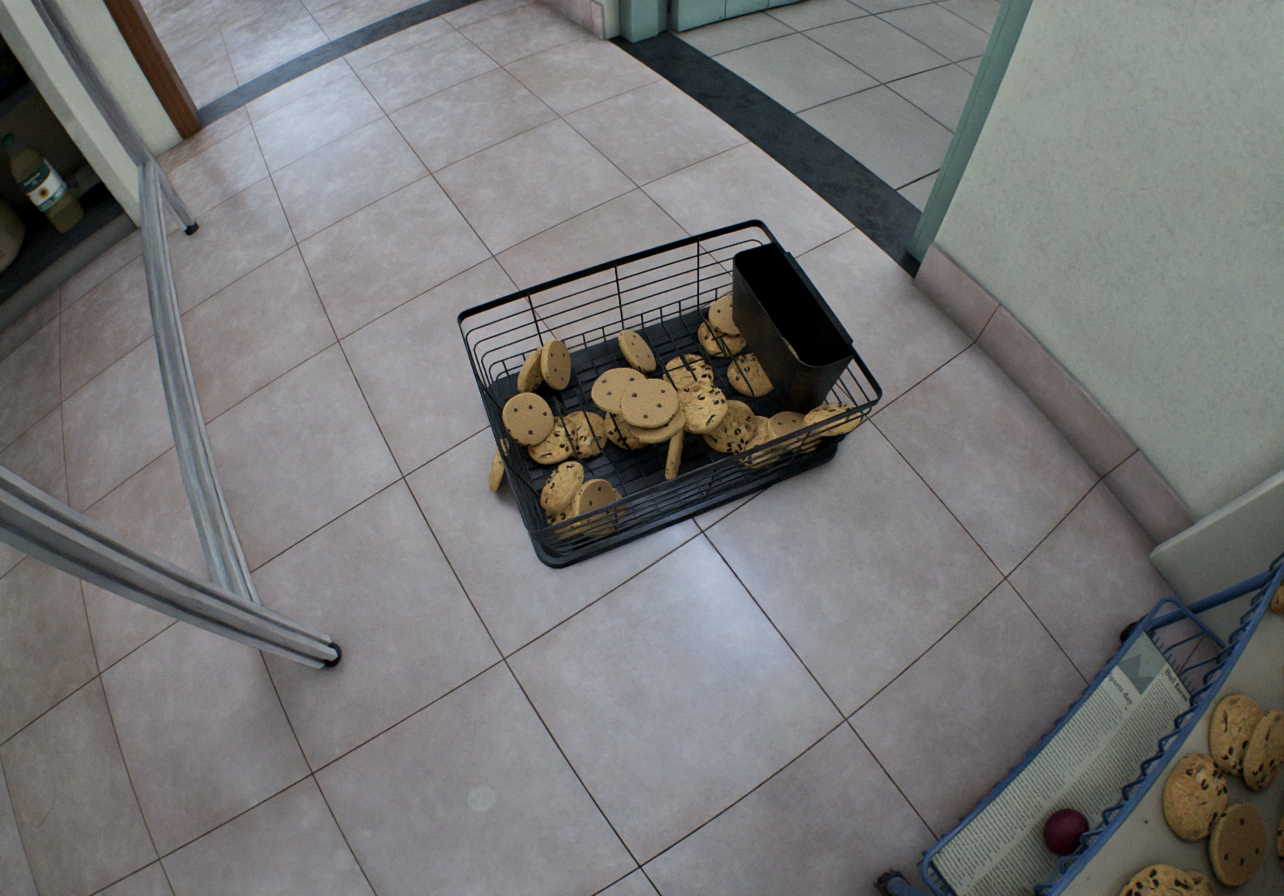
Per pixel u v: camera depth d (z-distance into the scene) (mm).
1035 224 755
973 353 966
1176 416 693
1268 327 514
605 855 663
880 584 804
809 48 1393
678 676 758
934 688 740
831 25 1459
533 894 640
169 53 1647
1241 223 489
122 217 1133
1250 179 454
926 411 918
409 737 723
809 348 849
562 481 810
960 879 549
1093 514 837
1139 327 686
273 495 872
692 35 1417
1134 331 697
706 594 804
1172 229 574
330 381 960
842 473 875
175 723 715
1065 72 582
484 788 697
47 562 333
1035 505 847
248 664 758
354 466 891
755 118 1242
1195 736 396
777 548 829
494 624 789
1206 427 654
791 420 850
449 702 744
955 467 876
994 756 696
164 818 653
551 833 674
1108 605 774
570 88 1306
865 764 703
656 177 1153
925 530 835
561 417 827
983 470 873
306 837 659
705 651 772
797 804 685
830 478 872
